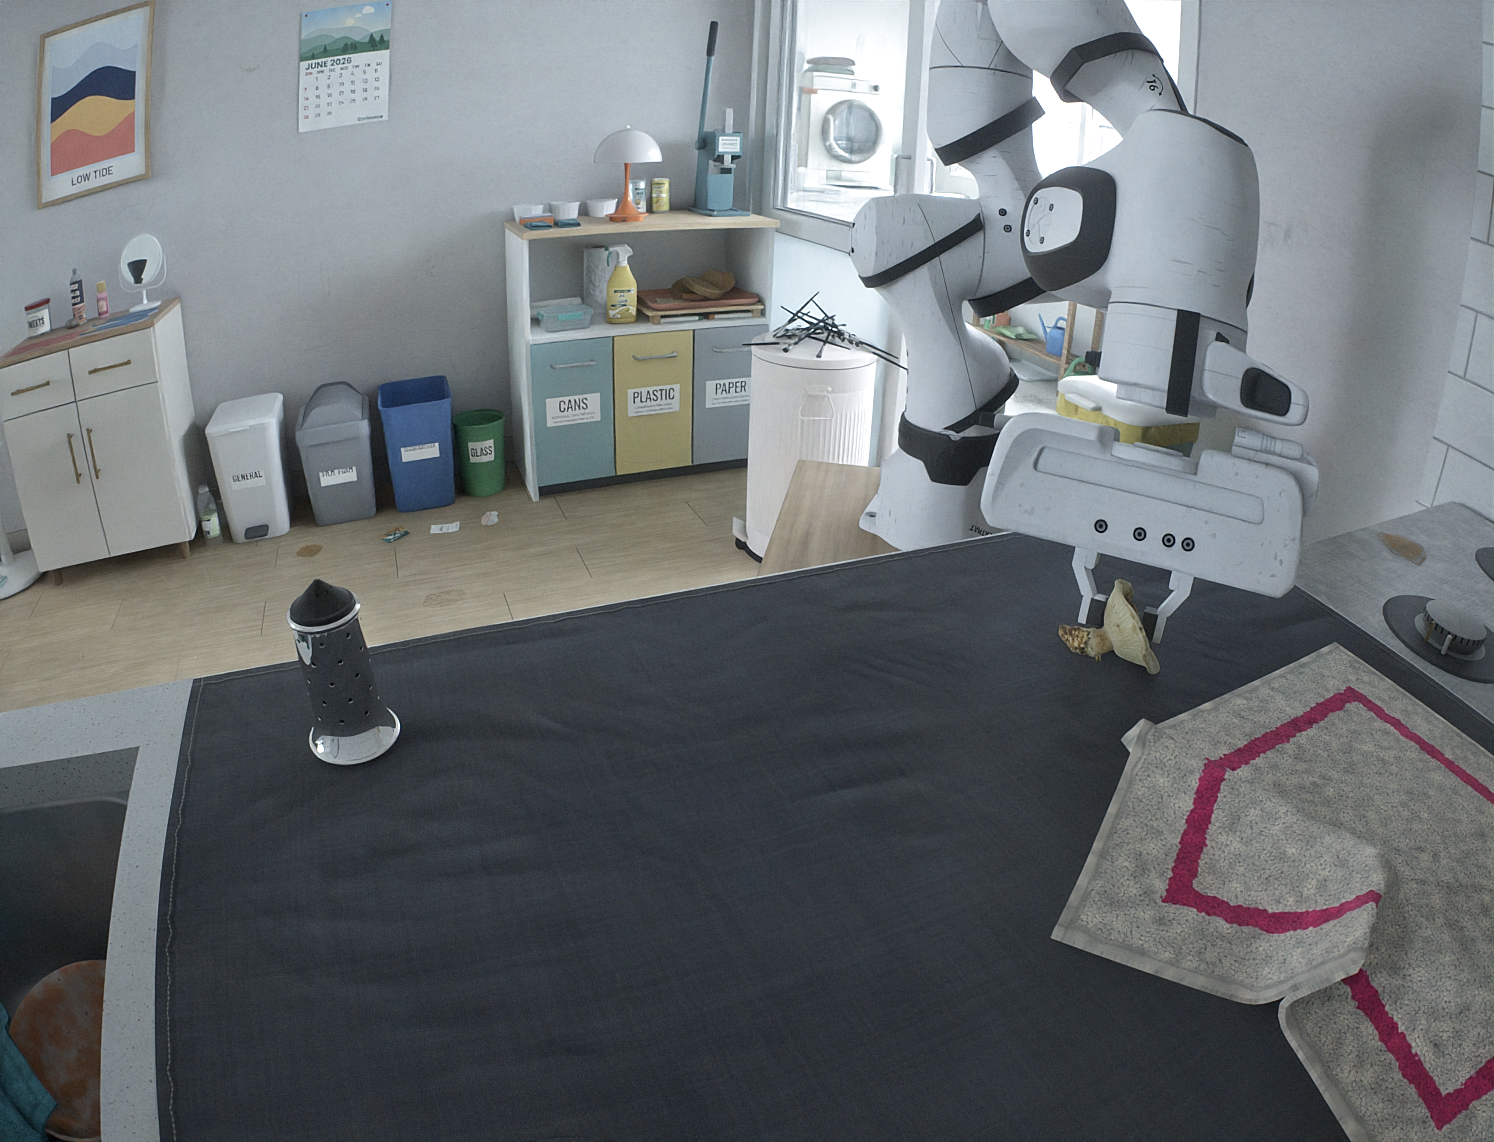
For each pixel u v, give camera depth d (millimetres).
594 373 2660
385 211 2490
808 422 2253
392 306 2649
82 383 1919
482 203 2622
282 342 2526
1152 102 565
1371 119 949
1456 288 907
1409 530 851
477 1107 257
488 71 2410
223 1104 230
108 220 2031
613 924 342
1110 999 310
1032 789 426
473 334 2820
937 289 854
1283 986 290
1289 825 370
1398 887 328
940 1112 268
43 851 387
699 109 2768
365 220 2474
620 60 2572
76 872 403
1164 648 545
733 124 2843
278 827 365
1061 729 470
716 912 352
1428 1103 231
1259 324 1267
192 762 394
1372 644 556
